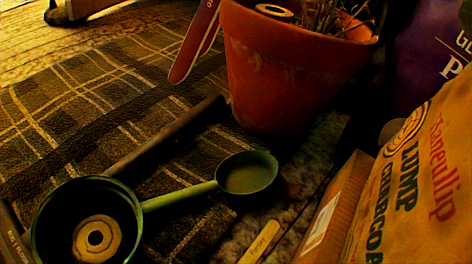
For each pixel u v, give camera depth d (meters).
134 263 0.213
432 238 0.102
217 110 0.470
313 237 0.282
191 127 0.418
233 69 0.381
